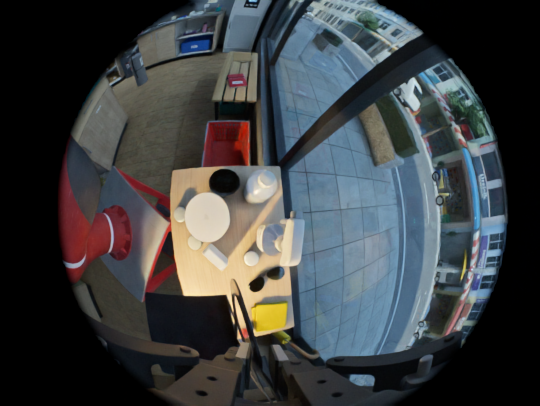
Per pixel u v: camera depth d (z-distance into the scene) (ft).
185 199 1.173
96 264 1.410
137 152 2.672
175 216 1.067
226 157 3.433
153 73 2.495
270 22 2.213
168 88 3.011
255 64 2.919
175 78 3.093
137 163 2.687
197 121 3.526
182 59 3.094
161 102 2.949
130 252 0.925
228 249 1.279
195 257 1.153
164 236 1.219
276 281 1.405
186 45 2.287
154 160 2.958
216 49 3.819
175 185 1.142
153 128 2.900
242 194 1.381
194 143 3.479
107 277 1.641
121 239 0.815
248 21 2.121
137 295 0.853
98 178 0.275
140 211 1.047
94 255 0.339
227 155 3.446
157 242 1.106
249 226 1.375
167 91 3.008
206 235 0.868
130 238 0.930
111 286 1.655
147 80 2.423
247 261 1.265
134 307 1.996
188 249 1.137
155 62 2.101
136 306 2.055
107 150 1.573
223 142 3.430
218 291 1.184
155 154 2.970
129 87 1.926
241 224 1.350
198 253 1.169
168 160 3.151
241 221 1.353
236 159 3.524
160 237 1.128
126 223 0.923
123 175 1.037
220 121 2.708
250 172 1.430
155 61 2.034
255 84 2.831
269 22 2.208
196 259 1.154
